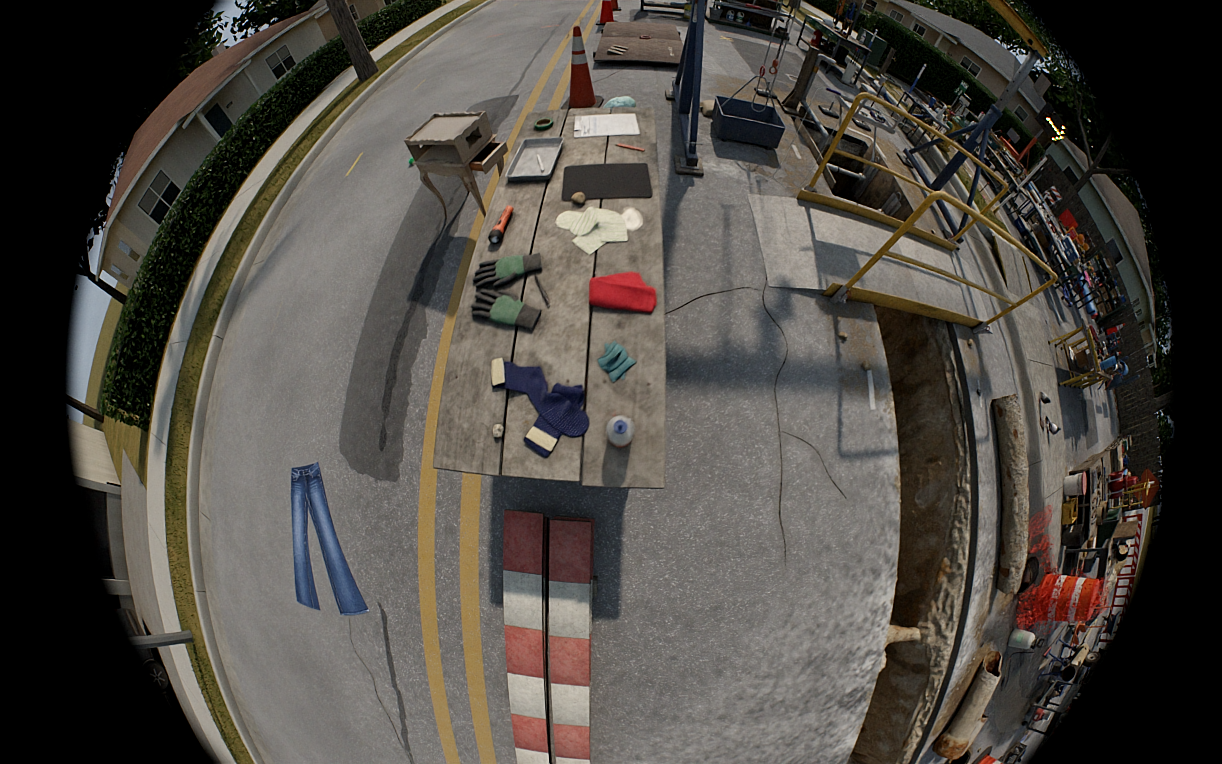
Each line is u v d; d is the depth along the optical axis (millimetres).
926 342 2317
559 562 1397
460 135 1394
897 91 3521
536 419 942
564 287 1068
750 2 3544
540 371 973
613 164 1246
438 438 925
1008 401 1541
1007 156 2378
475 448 920
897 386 2742
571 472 906
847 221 2147
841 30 2639
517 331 1025
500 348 1007
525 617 1310
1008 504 1384
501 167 1883
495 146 1664
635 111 1399
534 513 1461
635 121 1358
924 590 1809
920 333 2386
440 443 921
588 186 1203
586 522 1454
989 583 1302
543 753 1037
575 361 996
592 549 1452
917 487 2263
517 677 1203
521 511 1464
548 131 1341
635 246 1117
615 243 1120
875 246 2088
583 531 1441
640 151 1283
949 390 2022
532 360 997
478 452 917
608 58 2882
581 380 980
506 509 1471
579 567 1392
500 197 1198
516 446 925
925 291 1989
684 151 2250
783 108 2733
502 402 959
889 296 1849
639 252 1110
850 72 3131
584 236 1125
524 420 946
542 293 1052
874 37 3018
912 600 1884
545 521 1487
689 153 2148
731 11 3885
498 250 1116
